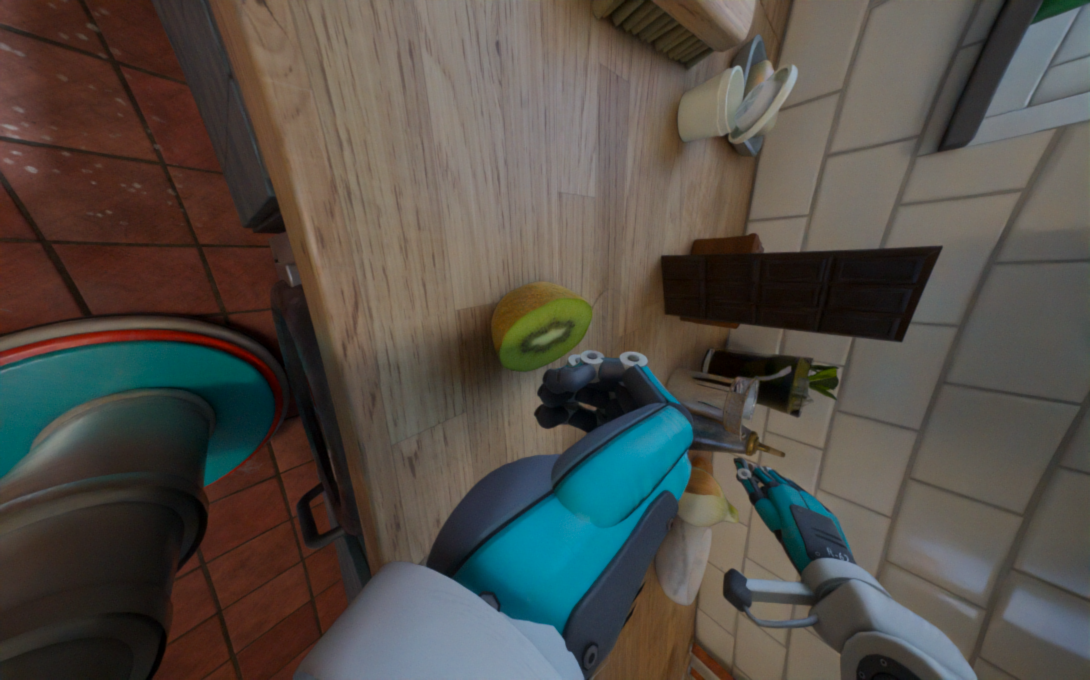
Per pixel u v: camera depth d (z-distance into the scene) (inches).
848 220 17.51
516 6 6.18
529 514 2.01
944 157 15.30
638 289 11.79
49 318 24.20
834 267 9.23
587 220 8.85
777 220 19.49
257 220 20.90
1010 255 14.79
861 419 18.95
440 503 6.88
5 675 9.29
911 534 18.86
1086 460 15.00
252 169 13.52
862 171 16.87
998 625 17.87
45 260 23.76
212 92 15.55
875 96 16.22
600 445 2.45
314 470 36.72
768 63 13.69
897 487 18.71
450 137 5.64
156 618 11.12
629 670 18.50
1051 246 14.25
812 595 9.04
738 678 28.99
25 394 20.74
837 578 8.81
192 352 24.42
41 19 22.90
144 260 26.15
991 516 16.90
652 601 19.98
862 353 18.24
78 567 11.44
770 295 10.66
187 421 21.30
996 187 14.68
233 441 26.90
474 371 6.91
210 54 12.59
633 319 11.93
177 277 27.31
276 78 4.03
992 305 15.30
